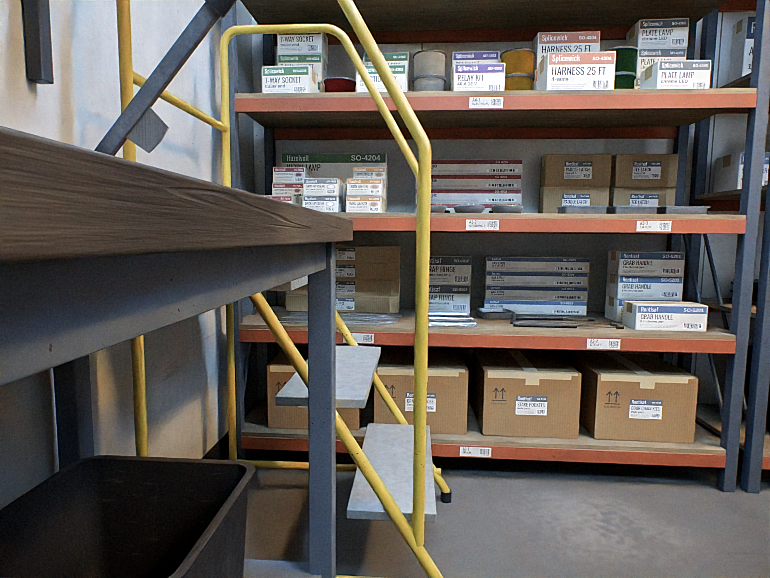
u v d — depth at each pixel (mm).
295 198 1767
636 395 1733
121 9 992
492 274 2048
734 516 1548
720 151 2056
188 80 1552
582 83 1625
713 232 1611
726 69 2022
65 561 794
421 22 1992
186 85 1539
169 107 1435
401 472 1269
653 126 2041
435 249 2180
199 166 1641
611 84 1621
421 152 981
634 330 1714
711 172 2067
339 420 1052
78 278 230
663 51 1760
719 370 2147
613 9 1863
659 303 1747
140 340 1067
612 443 1730
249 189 2140
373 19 1969
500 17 1940
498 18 1949
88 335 238
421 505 1056
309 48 1843
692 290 2078
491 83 1650
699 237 2055
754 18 1895
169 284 316
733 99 1566
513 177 2029
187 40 573
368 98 1644
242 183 2052
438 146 2134
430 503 1123
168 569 854
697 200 2040
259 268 500
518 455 1733
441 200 2056
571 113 1841
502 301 2061
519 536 1434
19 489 908
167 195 232
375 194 1712
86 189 175
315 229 581
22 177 146
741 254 1621
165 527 851
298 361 1042
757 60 1560
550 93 1606
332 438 920
